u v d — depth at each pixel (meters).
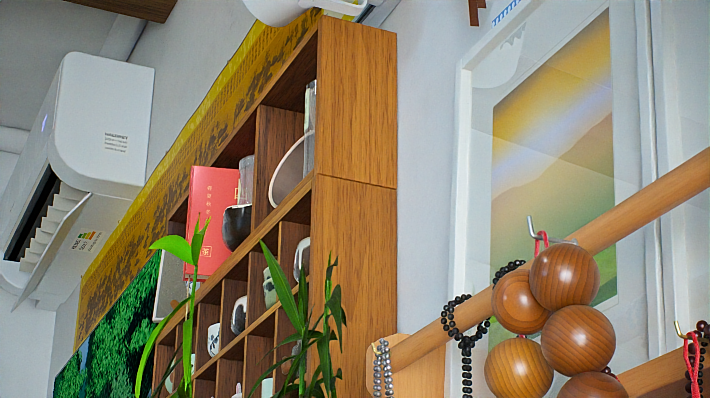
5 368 3.383
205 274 1.693
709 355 0.735
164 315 1.881
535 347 0.815
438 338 1.015
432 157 1.330
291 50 1.851
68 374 2.786
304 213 1.431
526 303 0.814
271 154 1.601
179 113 2.496
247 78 2.051
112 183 2.657
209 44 2.364
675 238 0.846
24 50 3.209
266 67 1.962
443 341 1.017
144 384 2.094
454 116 1.238
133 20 2.944
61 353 3.296
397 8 1.501
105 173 2.644
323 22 1.443
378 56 1.458
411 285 1.322
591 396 0.719
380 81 1.445
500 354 0.813
